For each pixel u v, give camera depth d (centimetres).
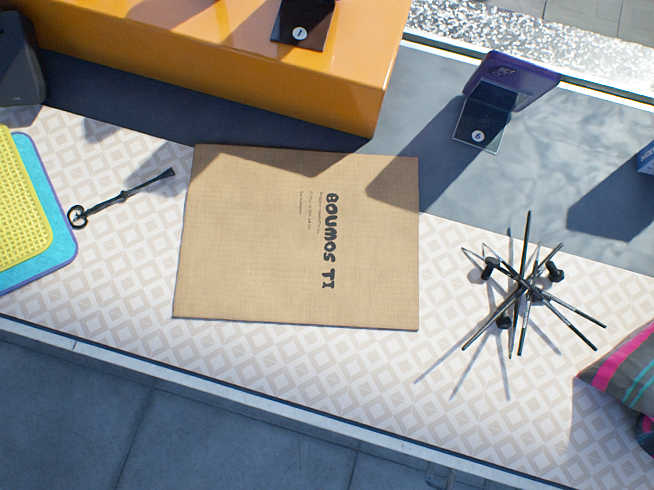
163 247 62.7
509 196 66.1
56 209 63.0
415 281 62.0
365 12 59.9
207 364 59.1
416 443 57.7
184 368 58.9
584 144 68.4
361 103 60.6
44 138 66.1
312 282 61.6
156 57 63.9
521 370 59.9
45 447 108.6
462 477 109.3
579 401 59.1
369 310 60.9
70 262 61.6
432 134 68.2
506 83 58.7
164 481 107.5
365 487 108.2
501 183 66.6
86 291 61.0
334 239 63.1
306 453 109.7
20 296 60.6
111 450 108.8
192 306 60.4
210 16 59.2
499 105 68.2
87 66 69.5
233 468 108.5
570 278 63.1
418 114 69.0
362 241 63.2
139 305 60.7
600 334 61.3
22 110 67.1
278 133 67.6
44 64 69.4
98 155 65.7
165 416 110.9
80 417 110.4
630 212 66.0
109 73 69.3
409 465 109.7
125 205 64.0
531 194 66.3
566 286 62.8
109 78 69.1
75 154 65.7
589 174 67.3
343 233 63.4
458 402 58.7
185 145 66.8
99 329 59.8
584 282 63.0
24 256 61.1
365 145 67.5
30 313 60.1
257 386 58.6
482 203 65.7
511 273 60.3
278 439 110.3
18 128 66.4
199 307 60.4
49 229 62.1
